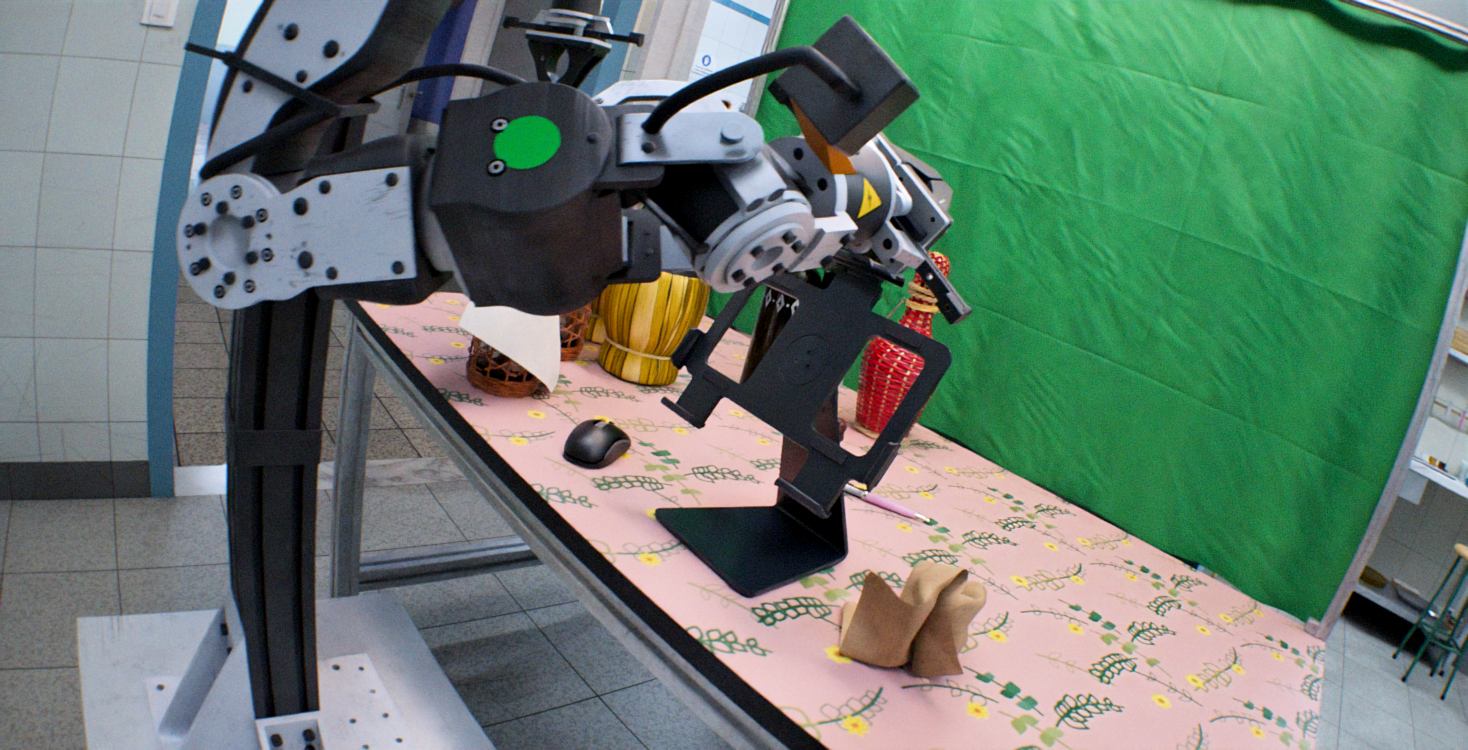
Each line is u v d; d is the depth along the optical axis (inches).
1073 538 36.78
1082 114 41.88
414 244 11.34
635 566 23.49
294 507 18.05
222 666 19.15
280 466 17.06
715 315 63.16
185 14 43.96
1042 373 43.89
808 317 25.85
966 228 47.71
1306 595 32.97
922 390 22.24
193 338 90.38
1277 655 28.26
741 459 34.91
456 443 32.18
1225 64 35.74
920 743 18.53
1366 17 29.28
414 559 51.17
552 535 26.25
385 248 10.90
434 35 116.32
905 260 15.65
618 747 51.05
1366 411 31.05
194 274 10.37
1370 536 29.58
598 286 13.64
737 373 48.75
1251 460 35.93
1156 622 29.22
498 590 64.98
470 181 10.62
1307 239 33.35
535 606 64.62
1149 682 24.08
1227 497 36.78
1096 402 42.02
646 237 14.20
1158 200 39.24
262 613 18.14
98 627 20.91
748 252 12.06
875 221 15.07
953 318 15.31
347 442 43.26
